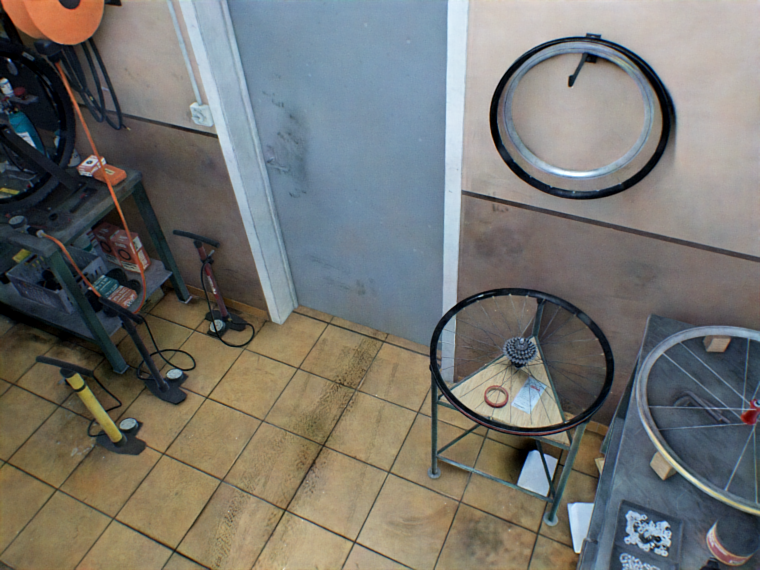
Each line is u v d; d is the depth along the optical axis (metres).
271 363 3.198
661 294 2.116
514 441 2.797
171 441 2.906
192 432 2.934
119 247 3.250
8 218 2.731
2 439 2.971
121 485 2.761
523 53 1.748
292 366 3.179
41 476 2.818
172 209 3.085
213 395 3.078
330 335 3.308
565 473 2.224
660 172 1.813
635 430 1.825
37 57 2.551
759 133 1.617
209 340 3.335
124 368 3.224
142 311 3.496
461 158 2.083
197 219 3.048
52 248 2.595
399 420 2.911
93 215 2.747
